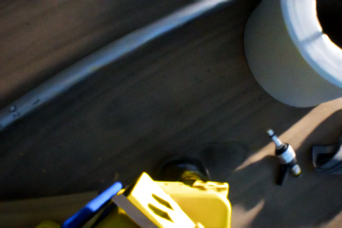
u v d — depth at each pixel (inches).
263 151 13.24
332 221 13.38
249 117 13.34
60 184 11.73
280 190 13.14
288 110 13.69
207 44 13.48
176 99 12.94
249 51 13.11
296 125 13.66
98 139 12.22
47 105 12.06
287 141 13.49
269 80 12.60
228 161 12.94
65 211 10.97
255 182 13.00
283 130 13.52
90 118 12.28
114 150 12.27
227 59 13.53
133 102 12.64
